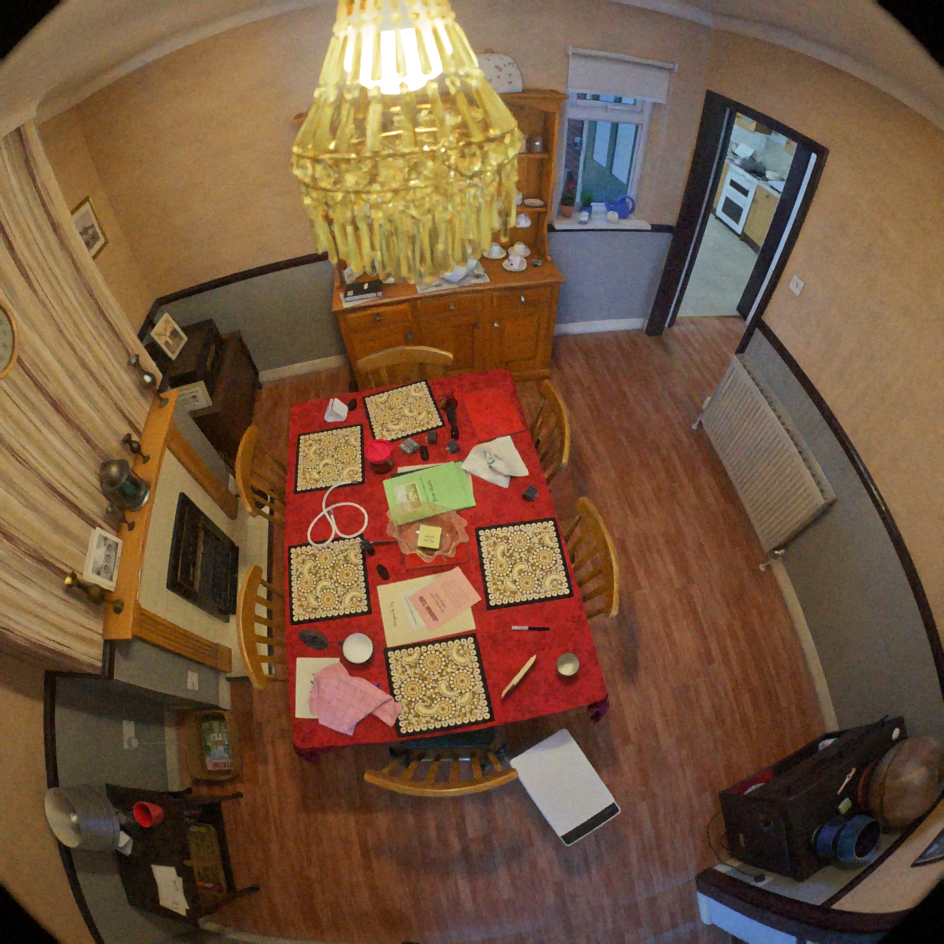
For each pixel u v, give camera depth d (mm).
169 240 2061
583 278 2971
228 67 1342
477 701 1334
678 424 2887
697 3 1069
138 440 1649
